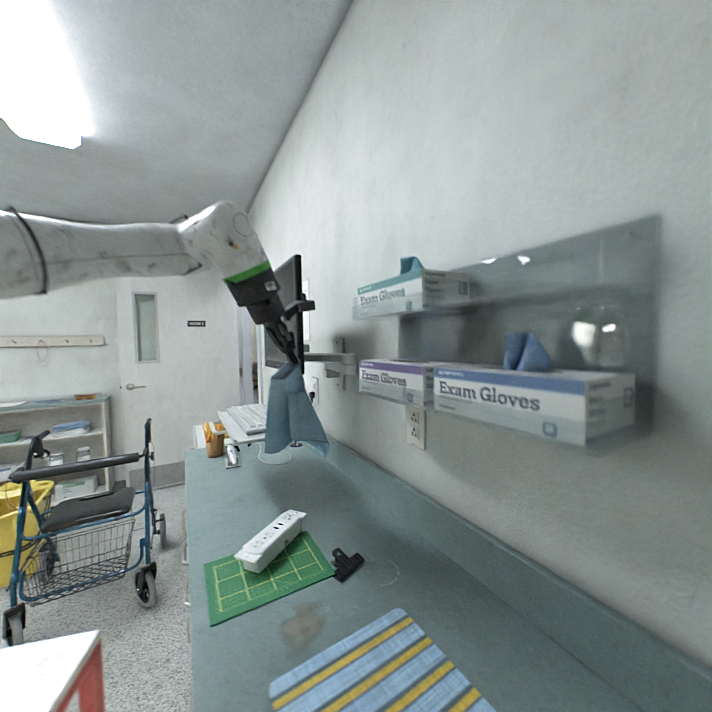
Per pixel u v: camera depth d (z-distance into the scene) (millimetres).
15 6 990
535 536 546
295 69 1257
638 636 409
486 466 630
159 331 2914
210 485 1086
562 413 370
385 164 890
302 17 1056
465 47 636
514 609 565
